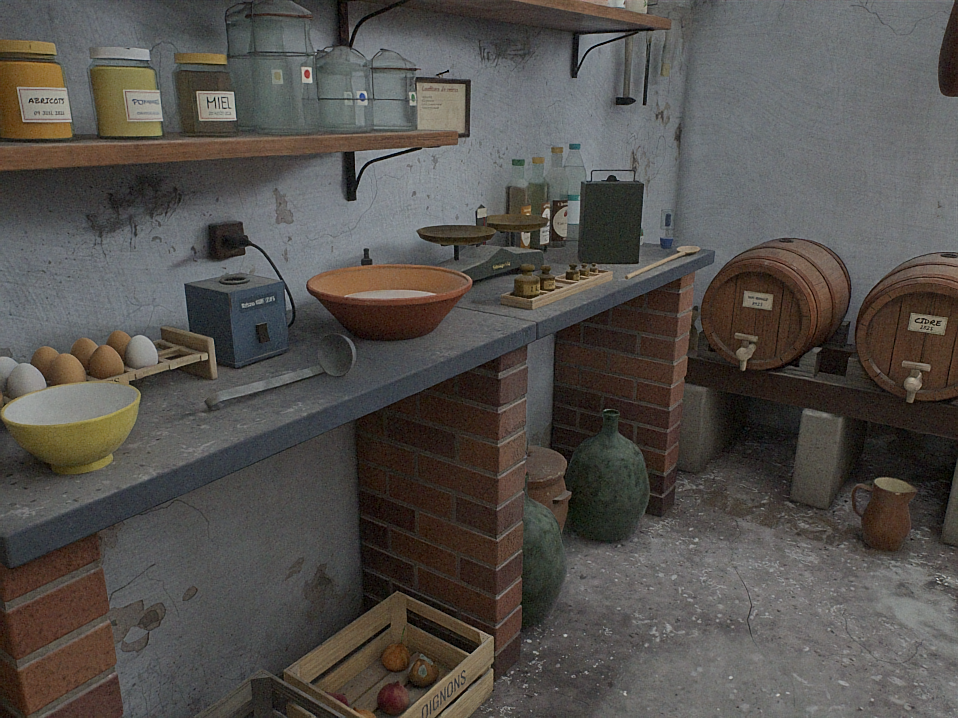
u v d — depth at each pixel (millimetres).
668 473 2467
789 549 2318
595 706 1713
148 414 1062
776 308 2469
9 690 889
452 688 1598
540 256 1982
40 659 879
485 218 1855
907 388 2208
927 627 1985
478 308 1621
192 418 1049
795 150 2857
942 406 2285
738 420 3072
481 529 1681
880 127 2686
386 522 1859
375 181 1743
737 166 2989
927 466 2857
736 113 2944
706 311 2575
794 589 2128
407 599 1829
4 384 1015
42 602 867
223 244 1425
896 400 2352
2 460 926
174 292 1390
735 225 3048
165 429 1014
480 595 1733
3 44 904
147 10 1259
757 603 2067
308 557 1798
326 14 1550
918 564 2252
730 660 1856
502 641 1763
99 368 1064
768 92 2861
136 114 1024
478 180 2054
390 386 1197
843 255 2854
